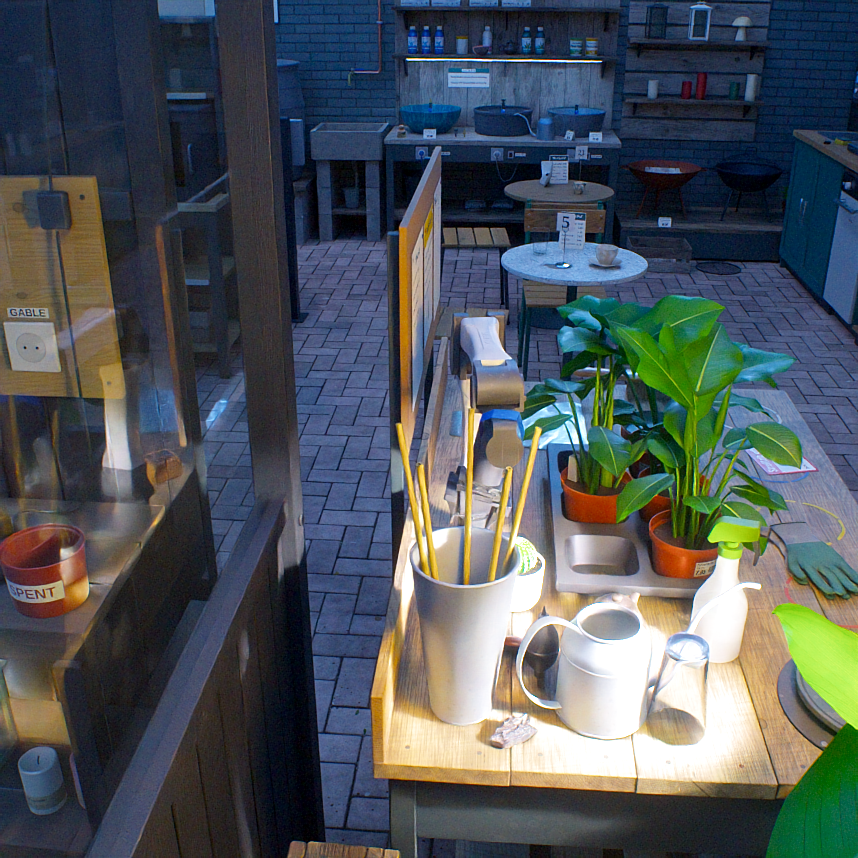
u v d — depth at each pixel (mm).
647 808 1366
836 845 917
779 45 6663
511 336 5261
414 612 1659
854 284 5065
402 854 1437
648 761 1340
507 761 1342
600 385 1843
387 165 6636
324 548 3325
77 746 1447
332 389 4591
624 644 1336
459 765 1335
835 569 1744
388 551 3309
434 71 6923
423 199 1868
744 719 1415
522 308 4689
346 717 2566
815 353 5041
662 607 1671
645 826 1382
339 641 2861
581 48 6652
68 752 1758
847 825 920
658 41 6541
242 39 1320
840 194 5331
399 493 1824
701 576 1662
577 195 5079
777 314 5621
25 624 1352
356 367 4846
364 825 2235
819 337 5270
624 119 6957
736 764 1333
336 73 7006
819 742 1364
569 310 2035
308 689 1830
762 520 1562
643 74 6811
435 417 2164
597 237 4541
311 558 3268
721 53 6703
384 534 3411
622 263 3885
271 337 1511
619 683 1337
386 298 5870
